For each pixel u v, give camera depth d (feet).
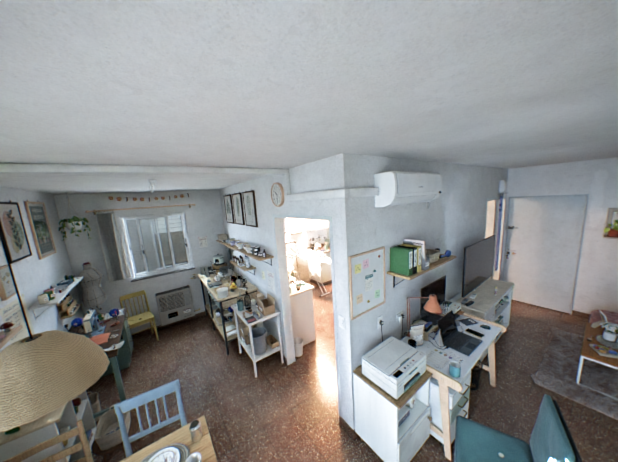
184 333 12.964
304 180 6.803
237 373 9.634
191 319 14.481
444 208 8.791
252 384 8.994
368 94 2.317
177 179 8.193
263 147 4.292
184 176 7.533
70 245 10.883
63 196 10.580
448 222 9.125
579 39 1.587
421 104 2.669
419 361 5.750
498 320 10.923
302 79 1.941
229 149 4.261
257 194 9.818
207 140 3.568
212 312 12.942
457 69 1.927
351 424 6.719
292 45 1.499
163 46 1.417
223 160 5.282
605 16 1.367
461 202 9.710
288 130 3.349
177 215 13.715
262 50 1.529
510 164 10.793
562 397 7.445
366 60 1.723
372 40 1.499
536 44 1.628
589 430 6.355
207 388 8.926
